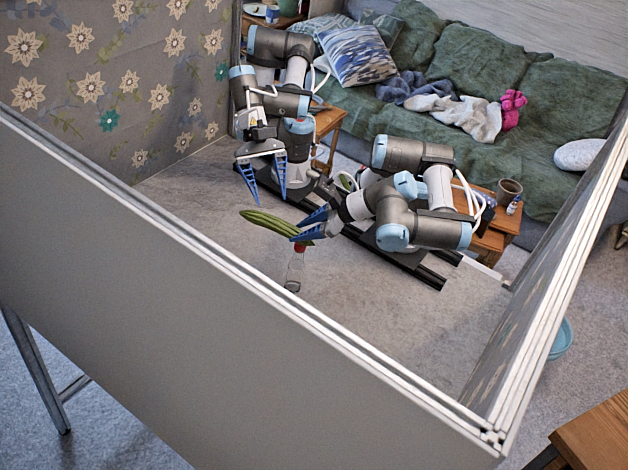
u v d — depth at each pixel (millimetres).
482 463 429
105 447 1776
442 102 2801
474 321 1321
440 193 1014
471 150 2728
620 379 2330
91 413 1853
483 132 2779
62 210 668
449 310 1335
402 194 983
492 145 2750
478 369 1077
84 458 1740
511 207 2325
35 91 1081
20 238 832
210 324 591
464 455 437
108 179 587
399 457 502
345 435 543
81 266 737
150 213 554
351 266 1395
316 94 3091
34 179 667
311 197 1583
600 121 2725
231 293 524
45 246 782
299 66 1277
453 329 1291
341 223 1068
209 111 1609
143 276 629
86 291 781
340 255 1419
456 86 3034
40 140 615
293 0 3173
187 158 1628
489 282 1433
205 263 522
